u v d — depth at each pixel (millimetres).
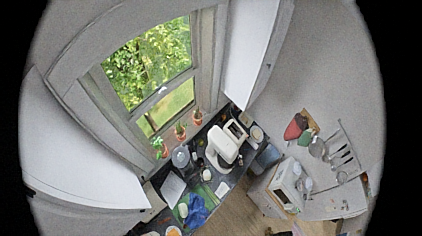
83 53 168
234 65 706
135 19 247
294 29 485
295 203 772
